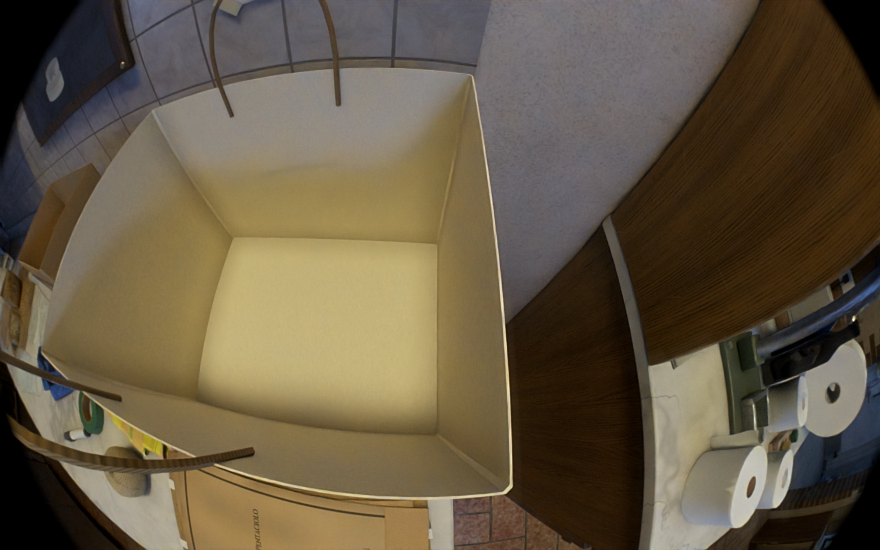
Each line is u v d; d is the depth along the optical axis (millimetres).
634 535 250
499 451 81
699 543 190
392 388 274
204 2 104
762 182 154
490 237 109
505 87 255
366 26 183
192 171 206
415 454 142
